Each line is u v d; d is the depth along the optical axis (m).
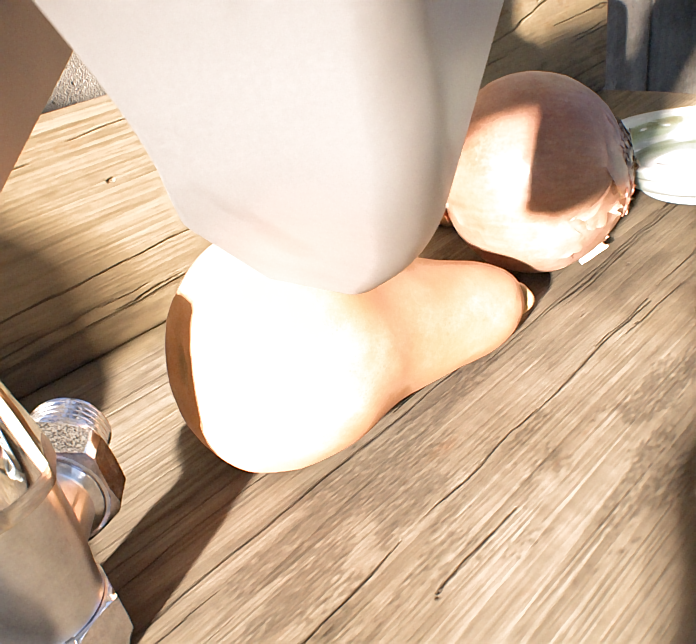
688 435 0.182
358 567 0.162
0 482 0.117
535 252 0.239
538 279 0.266
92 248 0.254
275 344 0.154
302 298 0.158
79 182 0.243
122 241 0.261
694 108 0.339
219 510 0.186
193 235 0.282
